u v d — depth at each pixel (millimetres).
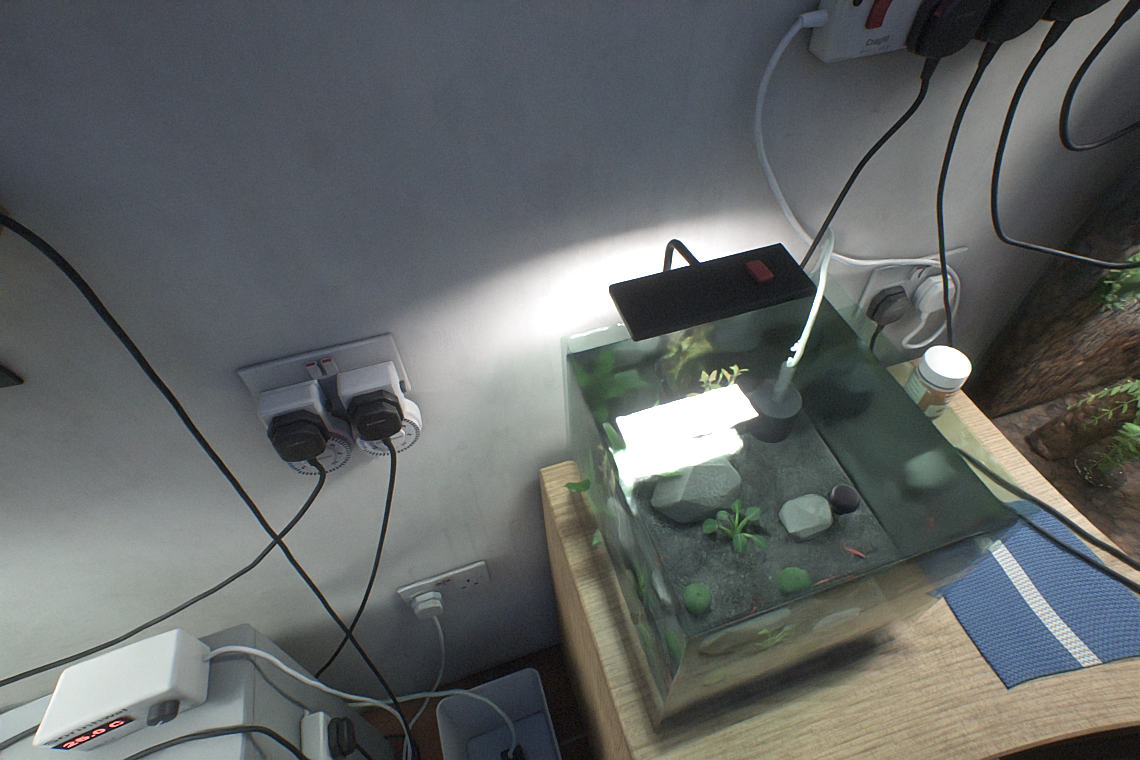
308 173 485
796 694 681
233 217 491
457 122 493
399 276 581
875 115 627
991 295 962
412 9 426
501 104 494
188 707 720
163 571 790
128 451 629
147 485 672
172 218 476
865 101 610
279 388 619
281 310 567
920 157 692
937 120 660
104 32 392
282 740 731
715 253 696
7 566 697
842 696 680
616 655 708
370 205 521
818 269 777
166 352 560
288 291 555
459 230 566
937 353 863
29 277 480
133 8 387
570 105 514
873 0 501
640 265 671
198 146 446
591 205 593
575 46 480
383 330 622
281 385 621
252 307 555
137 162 442
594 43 483
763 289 500
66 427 586
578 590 757
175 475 675
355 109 462
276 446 593
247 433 664
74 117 417
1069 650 711
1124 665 708
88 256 479
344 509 820
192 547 774
